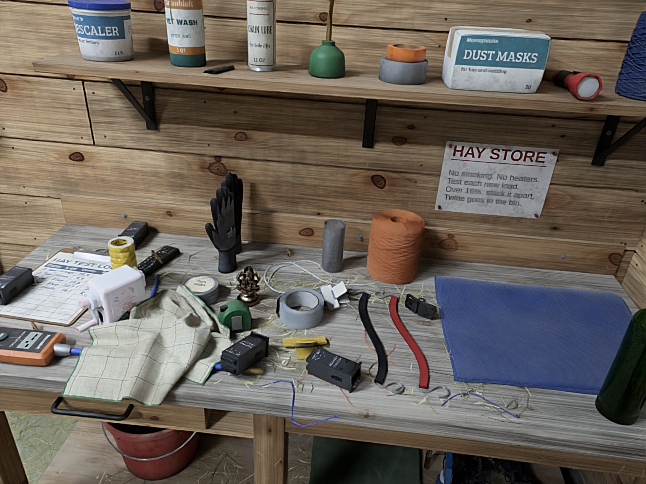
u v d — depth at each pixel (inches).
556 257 58.97
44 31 53.49
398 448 65.81
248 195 60.17
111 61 47.35
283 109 54.78
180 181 60.19
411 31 50.14
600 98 44.18
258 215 60.28
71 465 62.92
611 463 41.24
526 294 53.50
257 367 42.17
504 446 41.62
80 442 65.83
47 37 53.75
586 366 45.07
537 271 59.36
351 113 54.24
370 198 58.76
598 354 46.69
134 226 60.28
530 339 48.04
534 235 58.92
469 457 65.07
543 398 41.70
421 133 54.51
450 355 45.58
